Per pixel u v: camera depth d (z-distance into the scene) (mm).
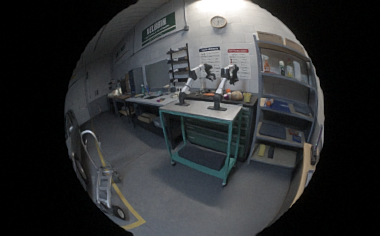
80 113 4064
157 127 2663
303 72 894
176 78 2351
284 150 1525
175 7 1594
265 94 1534
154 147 2329
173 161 1786
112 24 1454
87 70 3812
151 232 636
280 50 1022
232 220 824
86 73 3730
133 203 1066
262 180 1282
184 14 1627
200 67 1428
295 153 1343
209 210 1037
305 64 766
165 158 2009
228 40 1507
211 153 1576
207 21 1501
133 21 2212
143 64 3019
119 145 2411
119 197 1092
